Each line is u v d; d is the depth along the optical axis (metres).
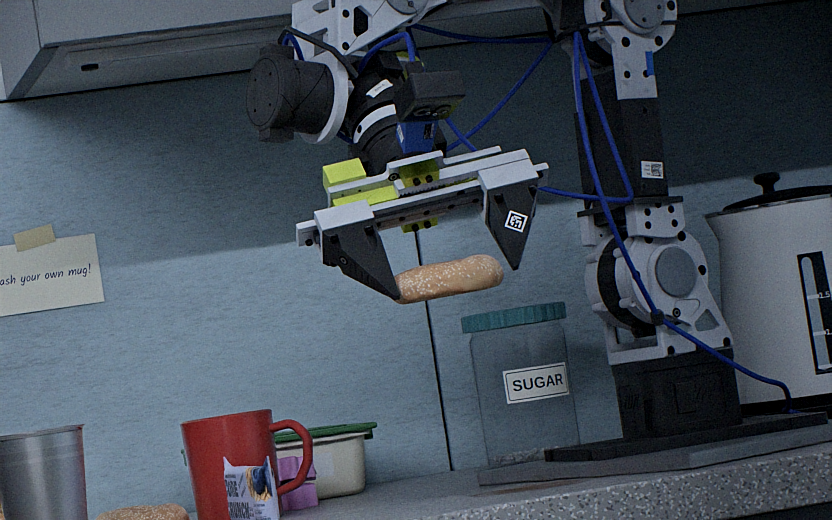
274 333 2.328
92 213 2.300
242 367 2.322
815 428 1.866
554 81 2.383
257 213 2.328
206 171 2.320
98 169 2.302
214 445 1.954
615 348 1.969
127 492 2.299
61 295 2.291
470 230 2.365
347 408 2.339
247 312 2.324
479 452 2.361
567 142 2.384
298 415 2.330
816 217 2.063
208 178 2.320
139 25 2.005
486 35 2.344
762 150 2.419
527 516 1.719
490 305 2.366
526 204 1.746
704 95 2.410
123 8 2.003
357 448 2.167
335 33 1.791
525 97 2.378
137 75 2.252
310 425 2.332
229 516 1.955
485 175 1.757
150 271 2.308
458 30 2.278
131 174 2.308
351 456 2.165
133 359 2.304
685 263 1.915
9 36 2.190
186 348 2.313
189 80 2.320
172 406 2.309
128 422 2.301
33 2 2.010
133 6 2.005
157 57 2.072
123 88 2.309
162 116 2.314
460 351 2.360
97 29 1.999
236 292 2.323
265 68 1.794
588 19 1.919
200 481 1.968
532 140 2.378
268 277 2.328
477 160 1.766
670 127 2.403
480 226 2.366
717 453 1.795
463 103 2.366
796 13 2.429
